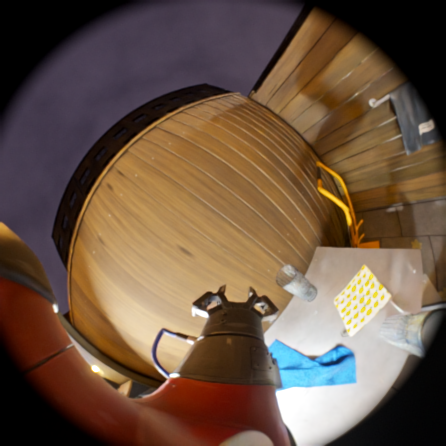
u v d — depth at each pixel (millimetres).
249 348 51
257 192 486
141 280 360
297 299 375
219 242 432
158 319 362
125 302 331
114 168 350
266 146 521
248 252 458
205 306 161
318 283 327
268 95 439
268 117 575
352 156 320
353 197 610
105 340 214
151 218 385
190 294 404
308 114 380
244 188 469
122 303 324
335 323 124
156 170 399
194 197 428
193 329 386
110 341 233
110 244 338
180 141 422
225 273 432
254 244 470
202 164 434
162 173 405
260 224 478
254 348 51
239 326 82
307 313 275
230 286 440
